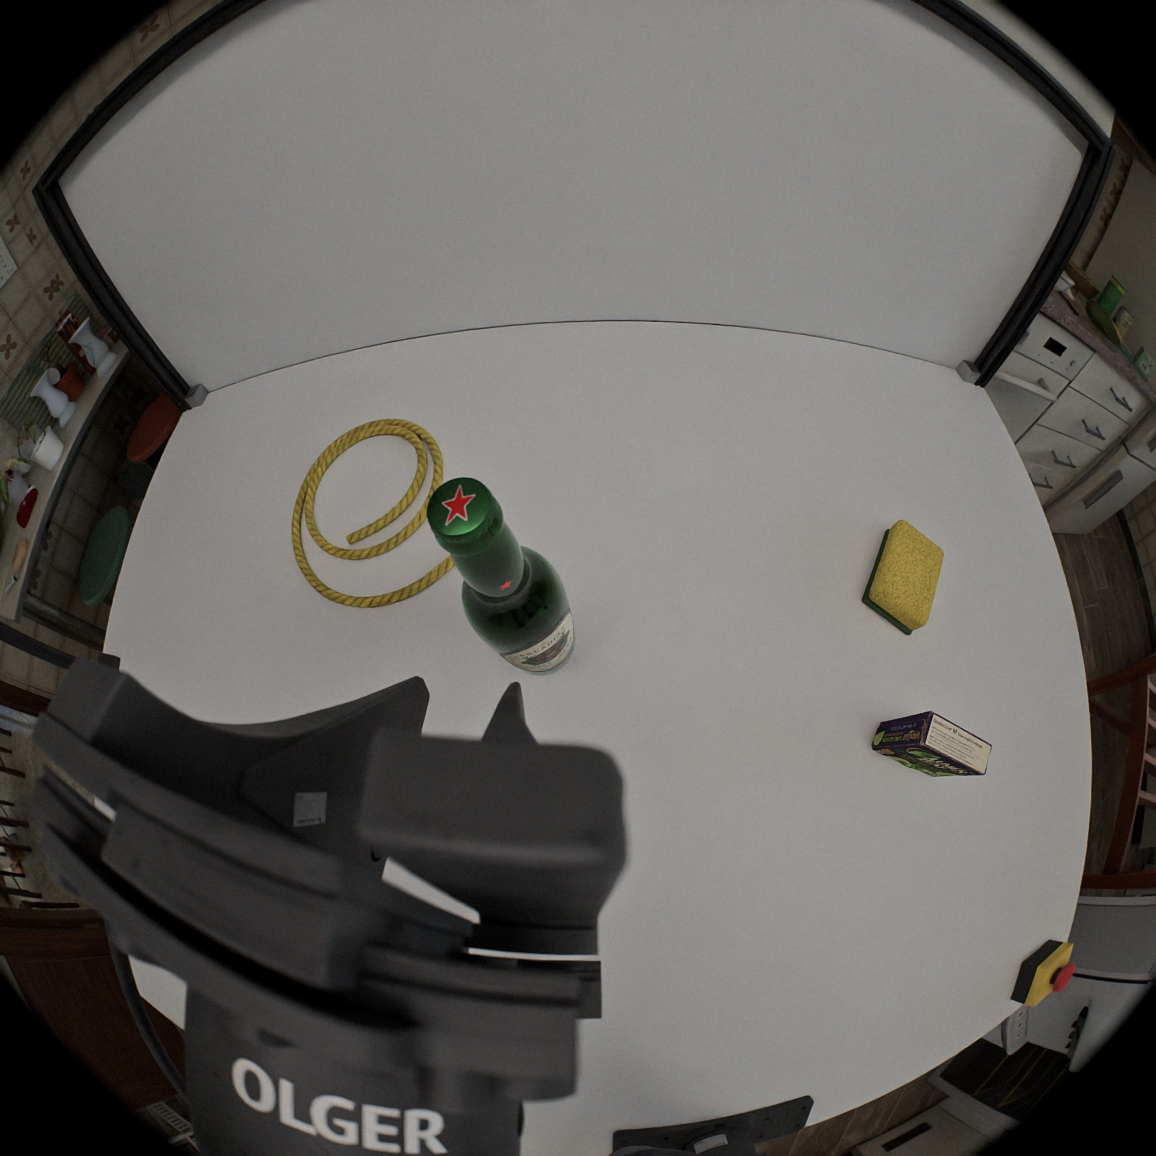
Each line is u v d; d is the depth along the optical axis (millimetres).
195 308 366
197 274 320
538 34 164
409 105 220
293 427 460
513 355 482
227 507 420
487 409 449
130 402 1027
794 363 474
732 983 234
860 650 339
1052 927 166
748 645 346
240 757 54
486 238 385
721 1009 223
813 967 231
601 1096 183
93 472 937
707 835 290
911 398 458
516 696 122
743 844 285
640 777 310
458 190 324
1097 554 1108
